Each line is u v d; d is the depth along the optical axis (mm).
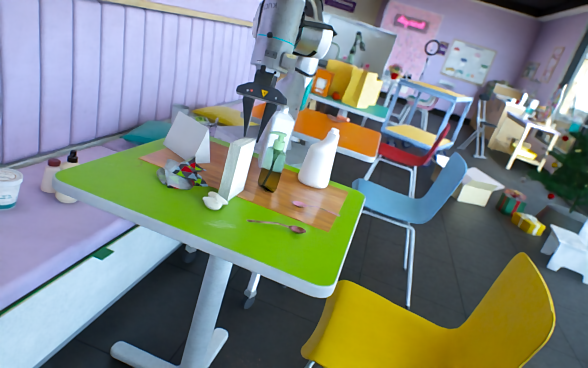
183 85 2672
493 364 1097
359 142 2226
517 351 1018
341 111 3559
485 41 10588
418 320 1424
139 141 2029
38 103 1626
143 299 1828
